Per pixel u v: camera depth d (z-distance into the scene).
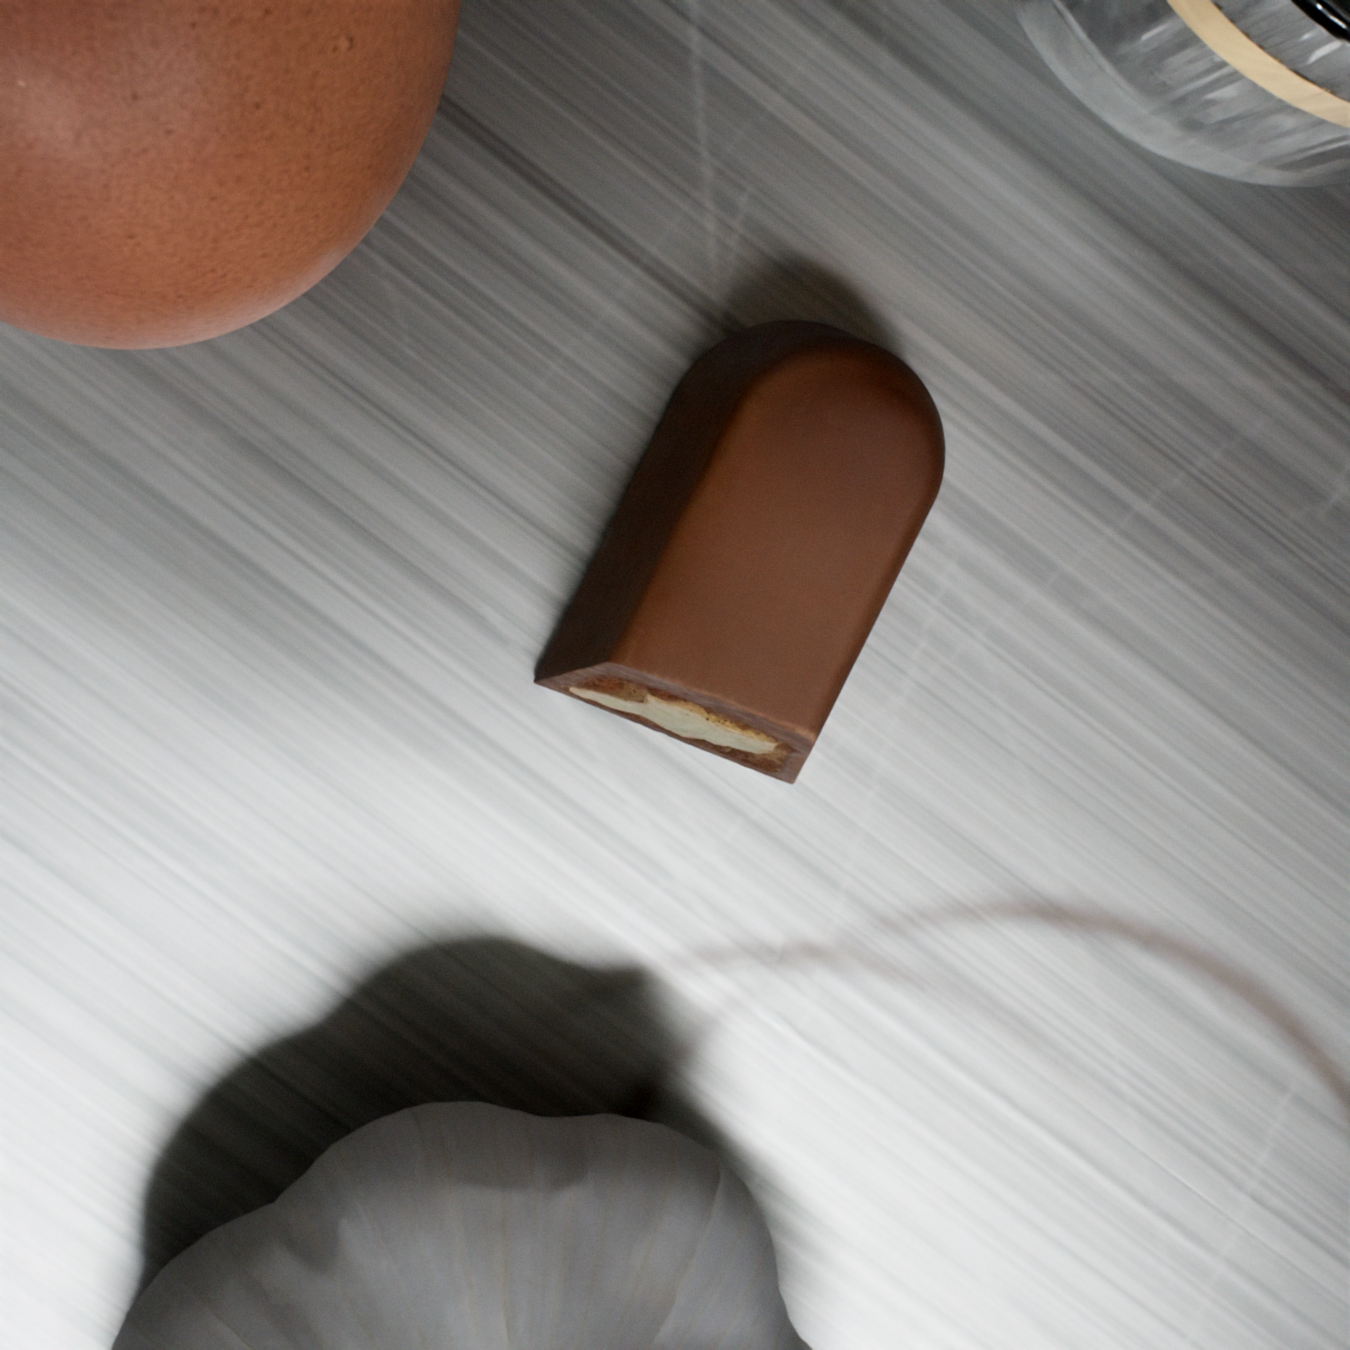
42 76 0.200
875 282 0.250
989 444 0.252
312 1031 0.248
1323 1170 0.256
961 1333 0.254
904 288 0.250
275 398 0.246
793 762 0.244
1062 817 0.253
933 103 0.250
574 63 0.247
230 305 0.214
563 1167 0.221
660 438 0.246
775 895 0.251
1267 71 0.206
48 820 0.245
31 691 0.245
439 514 0.247
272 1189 0.248
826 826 0.251
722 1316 0.219
